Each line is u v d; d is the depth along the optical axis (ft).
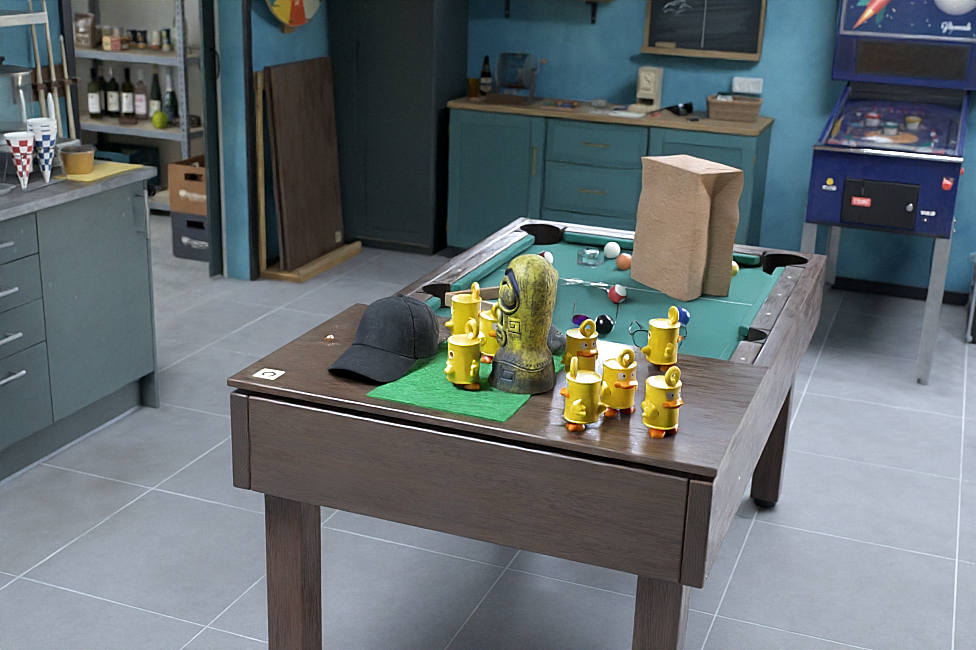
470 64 21.886
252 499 12.546
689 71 20.517
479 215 21.028
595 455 7.430
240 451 8.295
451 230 21.280
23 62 14.437
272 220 20.330
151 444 13.739
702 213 10.761
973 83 18.350
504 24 21.448
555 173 20.299
